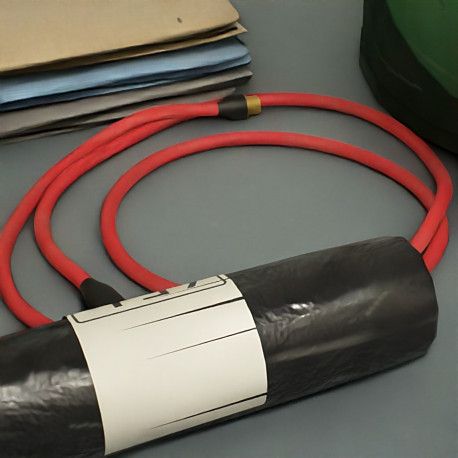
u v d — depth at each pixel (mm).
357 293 397
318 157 567
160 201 535
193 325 380
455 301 464
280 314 388
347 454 393
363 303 397
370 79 622
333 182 546
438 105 550
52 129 590
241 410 393
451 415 408
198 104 592
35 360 365
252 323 384
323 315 392
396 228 511
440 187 516
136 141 579
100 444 372
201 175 555
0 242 496
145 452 396
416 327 406
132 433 374
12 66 561
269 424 406
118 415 368
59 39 575
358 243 423
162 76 599
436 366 431
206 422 391
